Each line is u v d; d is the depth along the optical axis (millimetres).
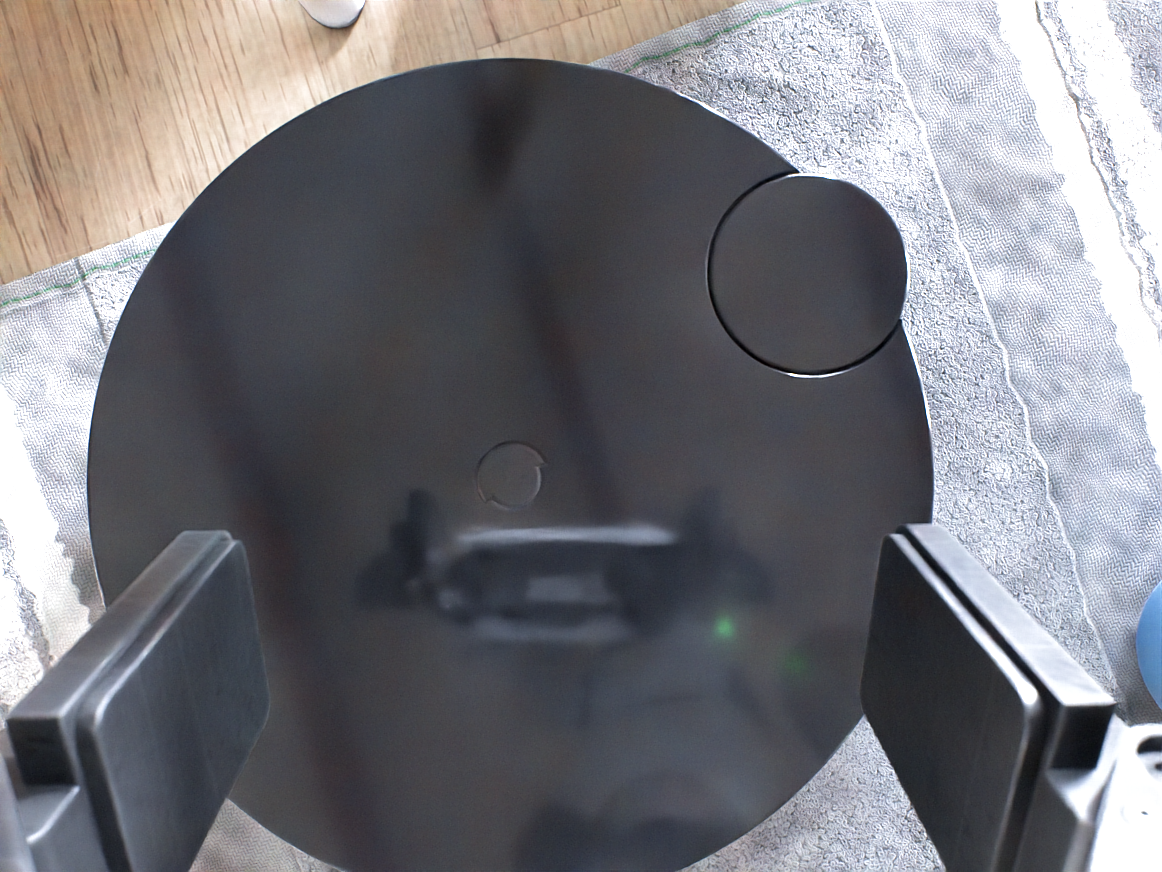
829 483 189
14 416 211
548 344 189
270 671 186
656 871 186
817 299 191
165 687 88
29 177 218
